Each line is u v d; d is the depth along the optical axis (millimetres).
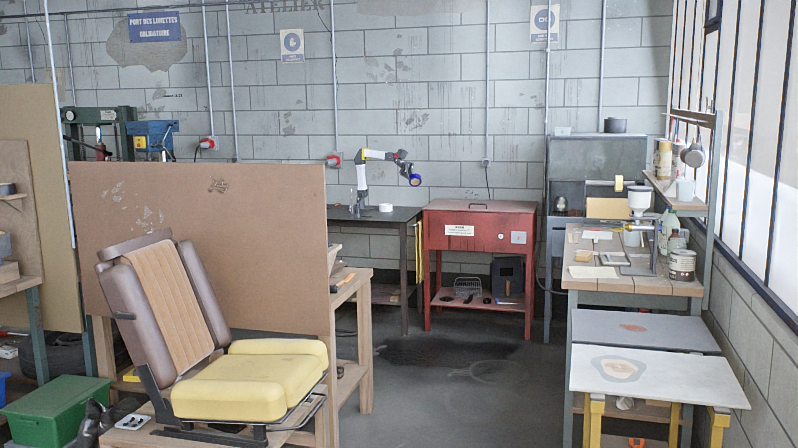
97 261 3038
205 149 5384
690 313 2639
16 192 3018
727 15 2690
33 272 3121
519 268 4718
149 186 2881
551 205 4656
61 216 3040
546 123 4561
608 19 4363
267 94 5139
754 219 2185
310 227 2705
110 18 5390
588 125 4528
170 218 2883
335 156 4941
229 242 2825
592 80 4464
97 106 5589
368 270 3311
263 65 5101
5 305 3241
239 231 2801
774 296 1907
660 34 4295
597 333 2356
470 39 4633
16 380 3398
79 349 3337
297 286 2775
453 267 4996
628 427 3251
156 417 2322
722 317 2402
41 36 5607
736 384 1927
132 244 2405
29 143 3009
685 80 3671
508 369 3962
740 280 2177
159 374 2287
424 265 4531
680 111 3340
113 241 2991
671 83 4209
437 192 4916
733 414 2196
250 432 2395
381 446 3113
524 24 4514
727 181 2587
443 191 4901
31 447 2829
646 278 2739
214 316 2655
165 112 5420
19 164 3020
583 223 3864
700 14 3289
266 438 2287
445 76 4731
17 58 5718
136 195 2908
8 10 5647
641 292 2654
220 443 2313
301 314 2796
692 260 2647
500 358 4130
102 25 5423
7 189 2963
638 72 4375
